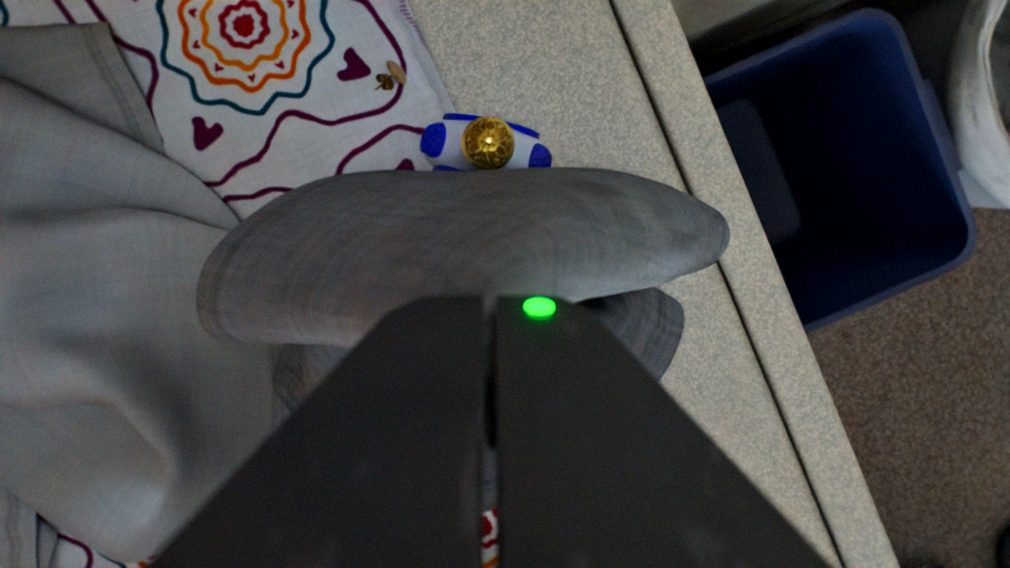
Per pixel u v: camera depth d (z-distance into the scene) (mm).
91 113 265
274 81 269
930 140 828
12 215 239
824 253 1057
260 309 182
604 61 272
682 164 277
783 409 286
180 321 269
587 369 103
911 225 927
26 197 250
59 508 261
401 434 90
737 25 929
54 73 259
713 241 243
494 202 165
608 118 274
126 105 265
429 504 80
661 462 87
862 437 1240
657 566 73
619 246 174
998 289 1225
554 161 275
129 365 251
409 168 273
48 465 266
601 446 89
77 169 253
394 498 81
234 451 275
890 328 1226
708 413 285
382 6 268
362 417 93
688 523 78
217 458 270
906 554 1260
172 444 253
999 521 1259
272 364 276
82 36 254
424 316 115
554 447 88
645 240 190
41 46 255
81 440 270
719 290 281
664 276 220
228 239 210
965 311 1227
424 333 110
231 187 272
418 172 215
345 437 90
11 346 232
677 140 276
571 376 101
